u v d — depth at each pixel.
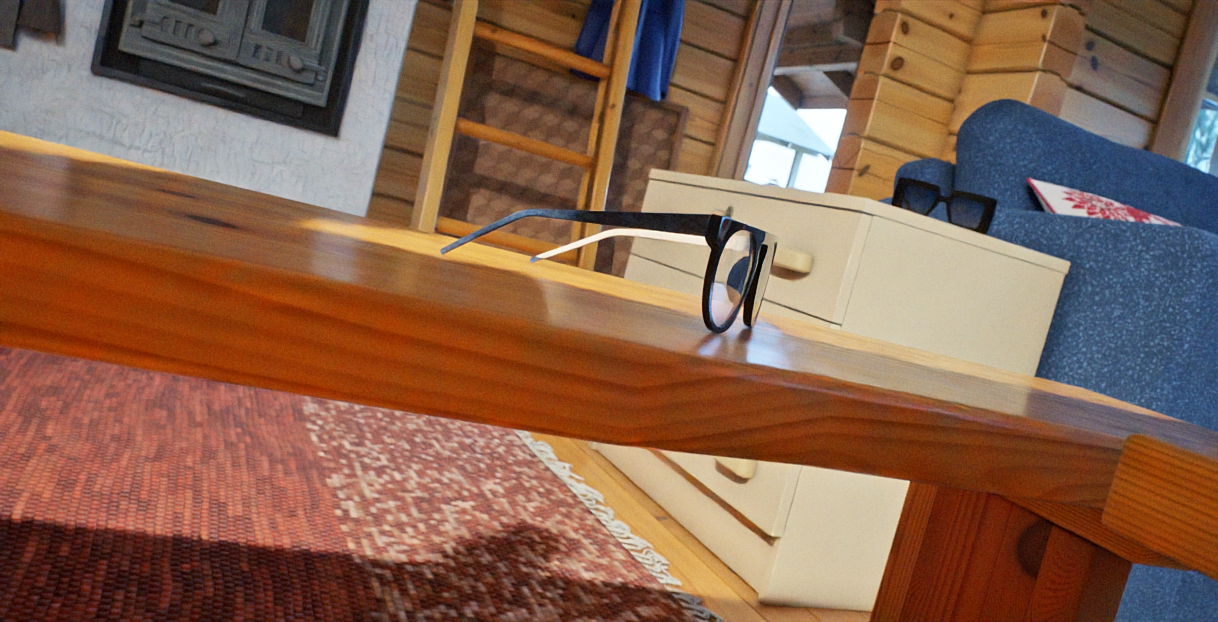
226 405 1.513
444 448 1.594
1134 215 1.736
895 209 1.253
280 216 0.404
